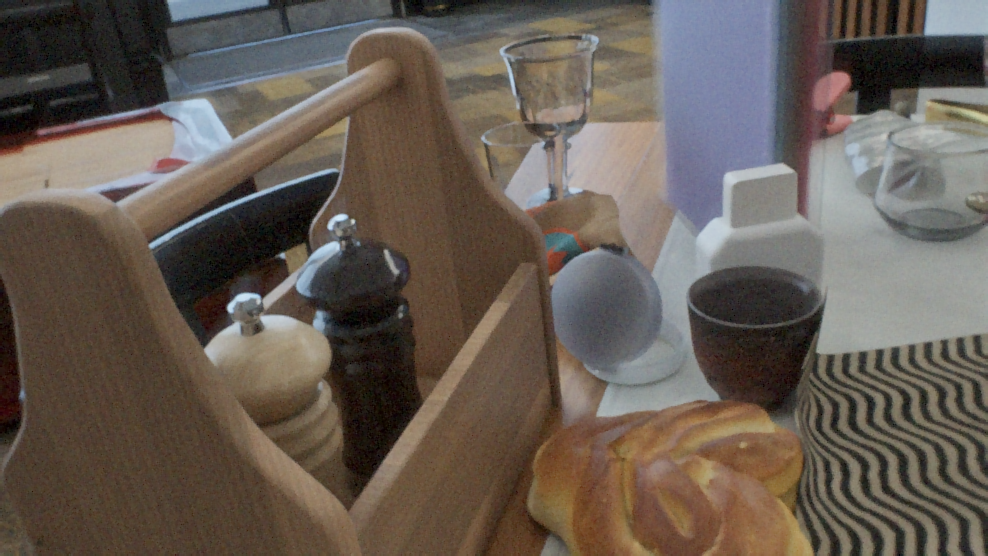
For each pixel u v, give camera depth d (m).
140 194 0.297
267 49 6.164
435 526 0.370
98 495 0.320
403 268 0.406
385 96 0.471
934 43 1.236
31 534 0.348
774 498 0.378
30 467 0.326
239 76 5.395
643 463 0.403
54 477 0.324
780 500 0.413
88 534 0.334
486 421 0.423
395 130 0.479
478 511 0.419
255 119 4.371
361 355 0.407
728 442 0.408
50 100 2.877
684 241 0.727
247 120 4.372
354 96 0.416
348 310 0.393
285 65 5.544
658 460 0.402
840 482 0.440
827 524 0.412
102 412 0.295
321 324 0.412
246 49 6.268
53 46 3.325
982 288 0.600
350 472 0.447
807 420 0.476
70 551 0.345
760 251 0.522
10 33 3.252
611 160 0.936
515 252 0.490
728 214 0.522
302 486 0.287
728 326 0.463
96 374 0.287
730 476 0.382
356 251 0.402
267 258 0.972
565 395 0.545
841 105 3.419
